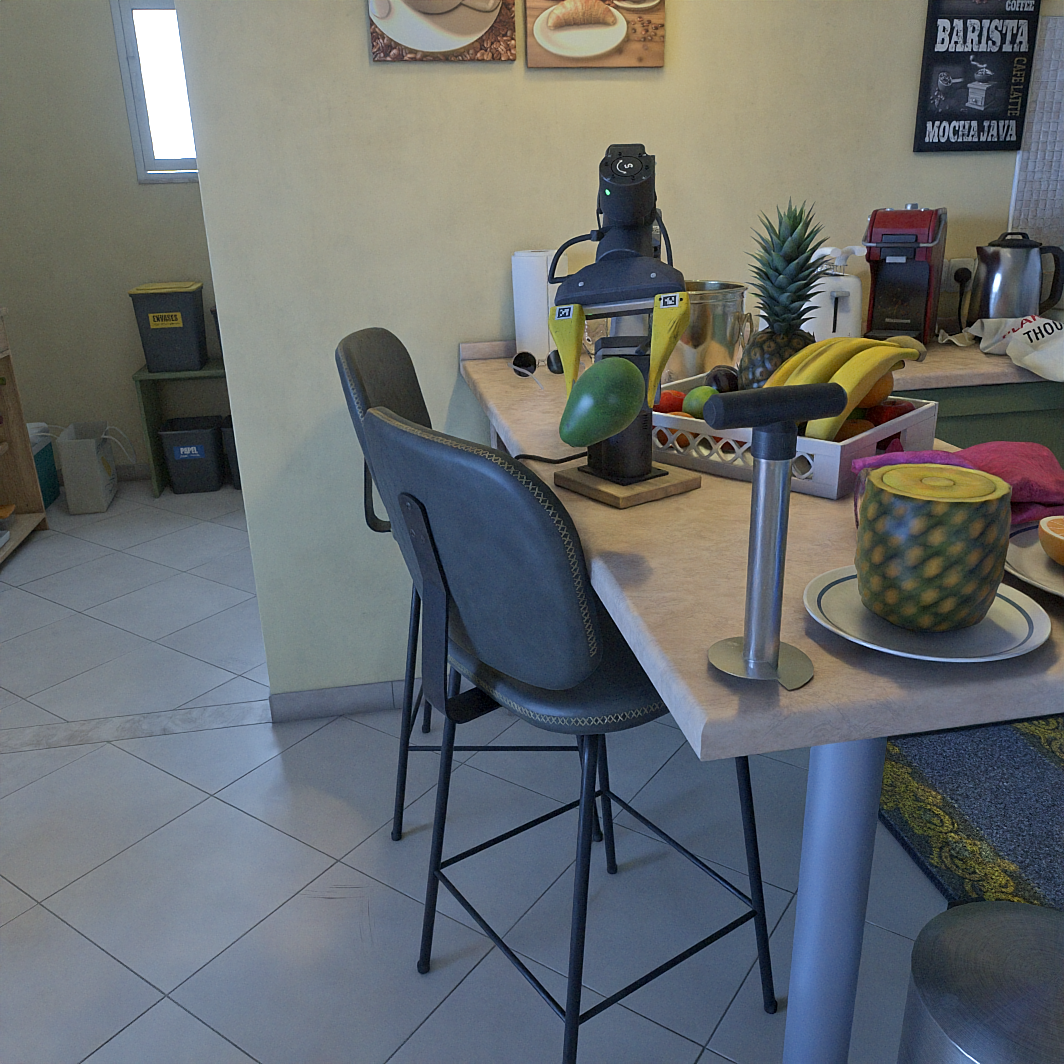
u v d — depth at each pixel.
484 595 1.084
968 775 2.094
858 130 2.168
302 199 1.996
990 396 1.947
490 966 1.621
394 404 1.929
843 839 1.047
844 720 0.700
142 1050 1.477
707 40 2.041
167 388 4.380
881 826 1.946
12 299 4.132
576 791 2.086
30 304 4.152
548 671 1.084
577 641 1.027
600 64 2.000
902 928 1.679
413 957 1.645
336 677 2.386
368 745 2.282
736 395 0.660
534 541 0.981
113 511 4.051
